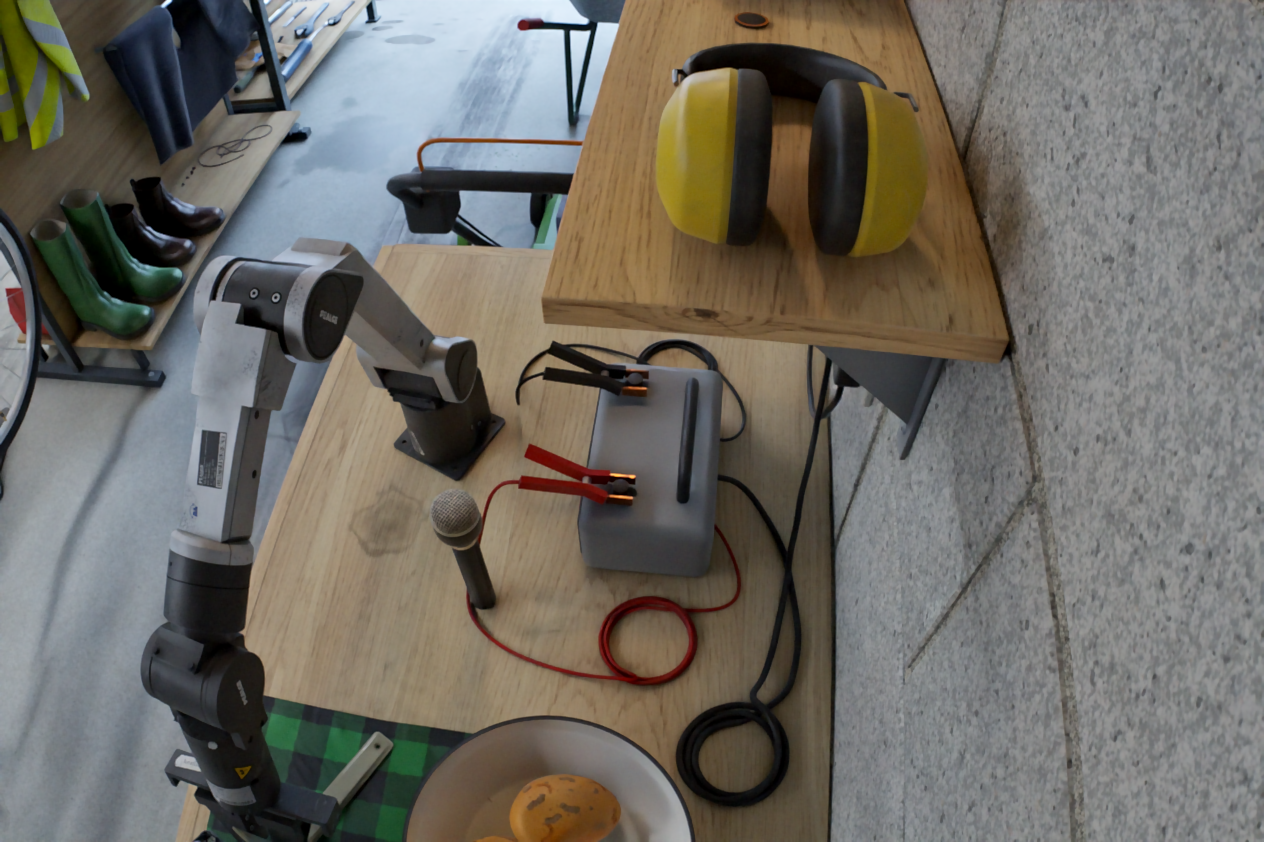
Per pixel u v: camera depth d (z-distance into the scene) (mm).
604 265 400
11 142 1655
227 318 490
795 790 684
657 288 390
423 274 1066
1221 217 199
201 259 2260
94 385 2126
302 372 2152
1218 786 171
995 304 389
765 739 713
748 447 905
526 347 989
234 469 486
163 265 2218
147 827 1404
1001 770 325
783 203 431
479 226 2505
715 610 788
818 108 386
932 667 451
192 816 644
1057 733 278
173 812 1432
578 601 795
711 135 344
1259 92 172
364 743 700
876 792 532
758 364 976
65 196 1894
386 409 932
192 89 2364
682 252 406
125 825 1398
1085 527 286
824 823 665
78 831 1371
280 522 841
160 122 2149
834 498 849
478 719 721
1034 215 355
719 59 466
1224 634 185
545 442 907
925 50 554
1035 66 346
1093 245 291
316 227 2520
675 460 791
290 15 3263
